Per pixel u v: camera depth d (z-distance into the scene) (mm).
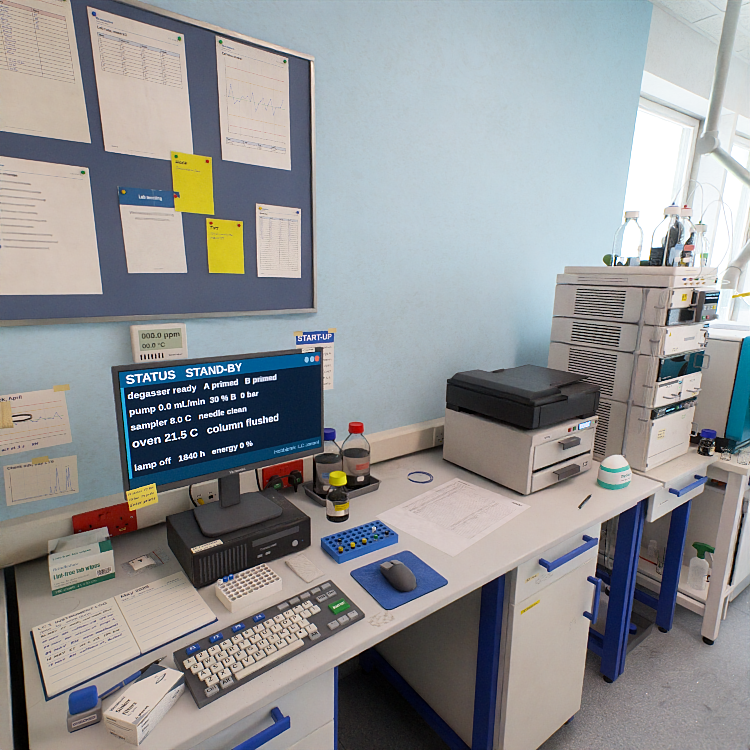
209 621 1076
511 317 2307
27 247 1170
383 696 1979
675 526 2254
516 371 1982
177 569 1263
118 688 909
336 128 1595
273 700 918
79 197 1211
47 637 1026
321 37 1511
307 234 1589
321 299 1679
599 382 2002
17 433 1237
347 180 1653
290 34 1454
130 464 1139
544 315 2458
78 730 840
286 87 1461
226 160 1399
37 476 1280
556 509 1606
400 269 1859
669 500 1965
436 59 1778
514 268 2253
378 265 1795
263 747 961
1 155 1116
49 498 1307
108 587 1193
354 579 1231
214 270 1431
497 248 2159
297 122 1501
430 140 1829
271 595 1168
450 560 1317
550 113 2196
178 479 1212
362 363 1835
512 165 2115
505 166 2091
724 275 2182
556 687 1670
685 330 1876
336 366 1768
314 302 1642
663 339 1797
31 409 1245
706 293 1832
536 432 1661
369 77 1632
